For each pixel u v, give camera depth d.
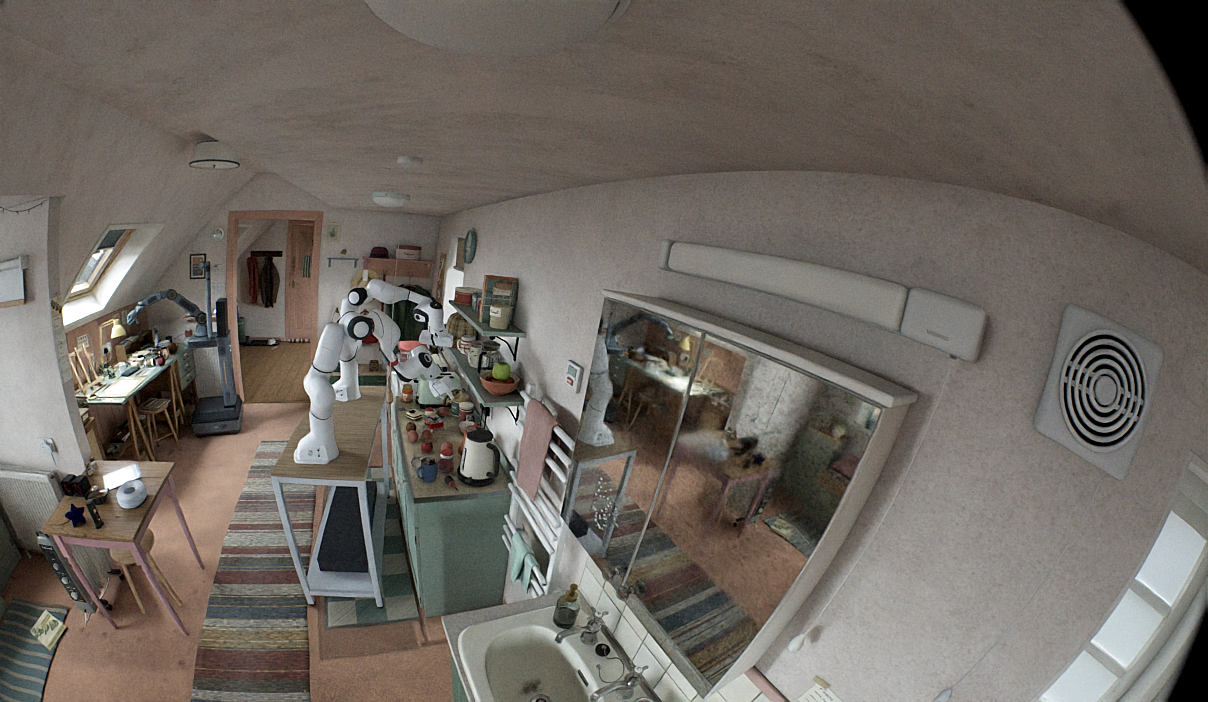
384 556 2.202
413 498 1.569
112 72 0.162
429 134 0.766
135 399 2.364
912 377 0.414
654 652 0.888
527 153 0.886
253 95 0.419
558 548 1.264
